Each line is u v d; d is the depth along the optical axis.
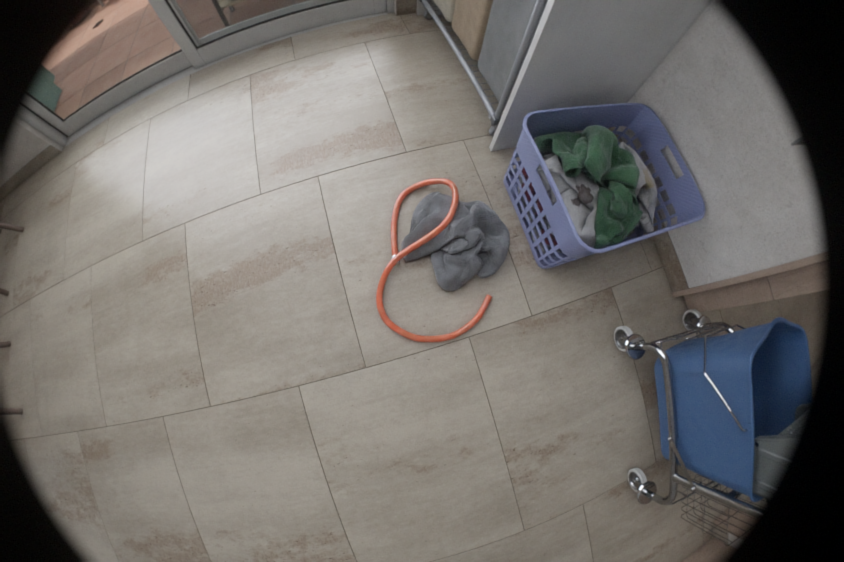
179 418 0.732
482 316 0.796
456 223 0.738
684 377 0.539
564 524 0.675
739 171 0.481
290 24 0.977
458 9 0.781
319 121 0.921
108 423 0.718
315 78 0.964
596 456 0.714
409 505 0.696
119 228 0.852
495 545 0.668
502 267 0.822
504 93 0.698
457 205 0.750
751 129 0.413
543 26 0.457
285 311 0.797
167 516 0.665
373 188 0.869
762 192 0.437
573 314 0.796
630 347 0.692
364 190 0.868
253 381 0.759
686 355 0.556
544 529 0.674
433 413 0.746
